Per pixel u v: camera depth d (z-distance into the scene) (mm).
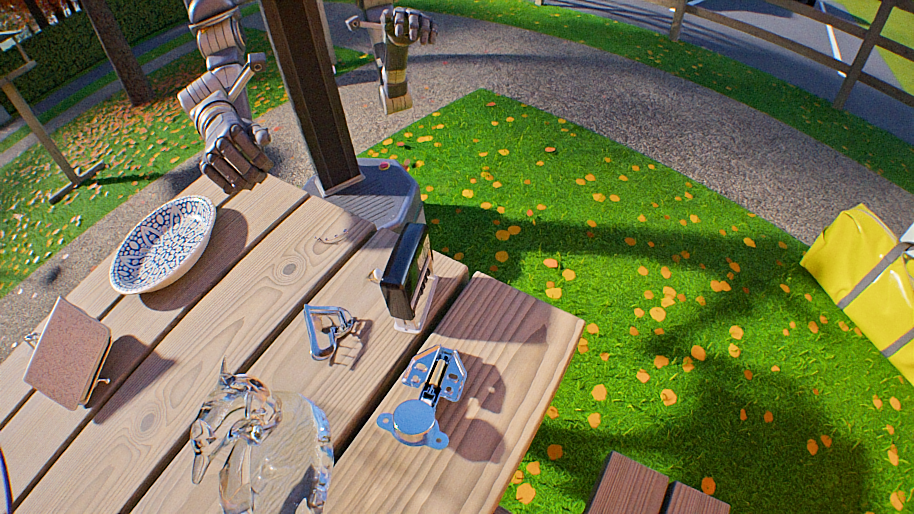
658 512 466
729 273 1276
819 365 976
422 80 2549
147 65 4794
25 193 2378
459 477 276
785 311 1135
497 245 1447
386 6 850
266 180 567
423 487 272
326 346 362
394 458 288
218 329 381
